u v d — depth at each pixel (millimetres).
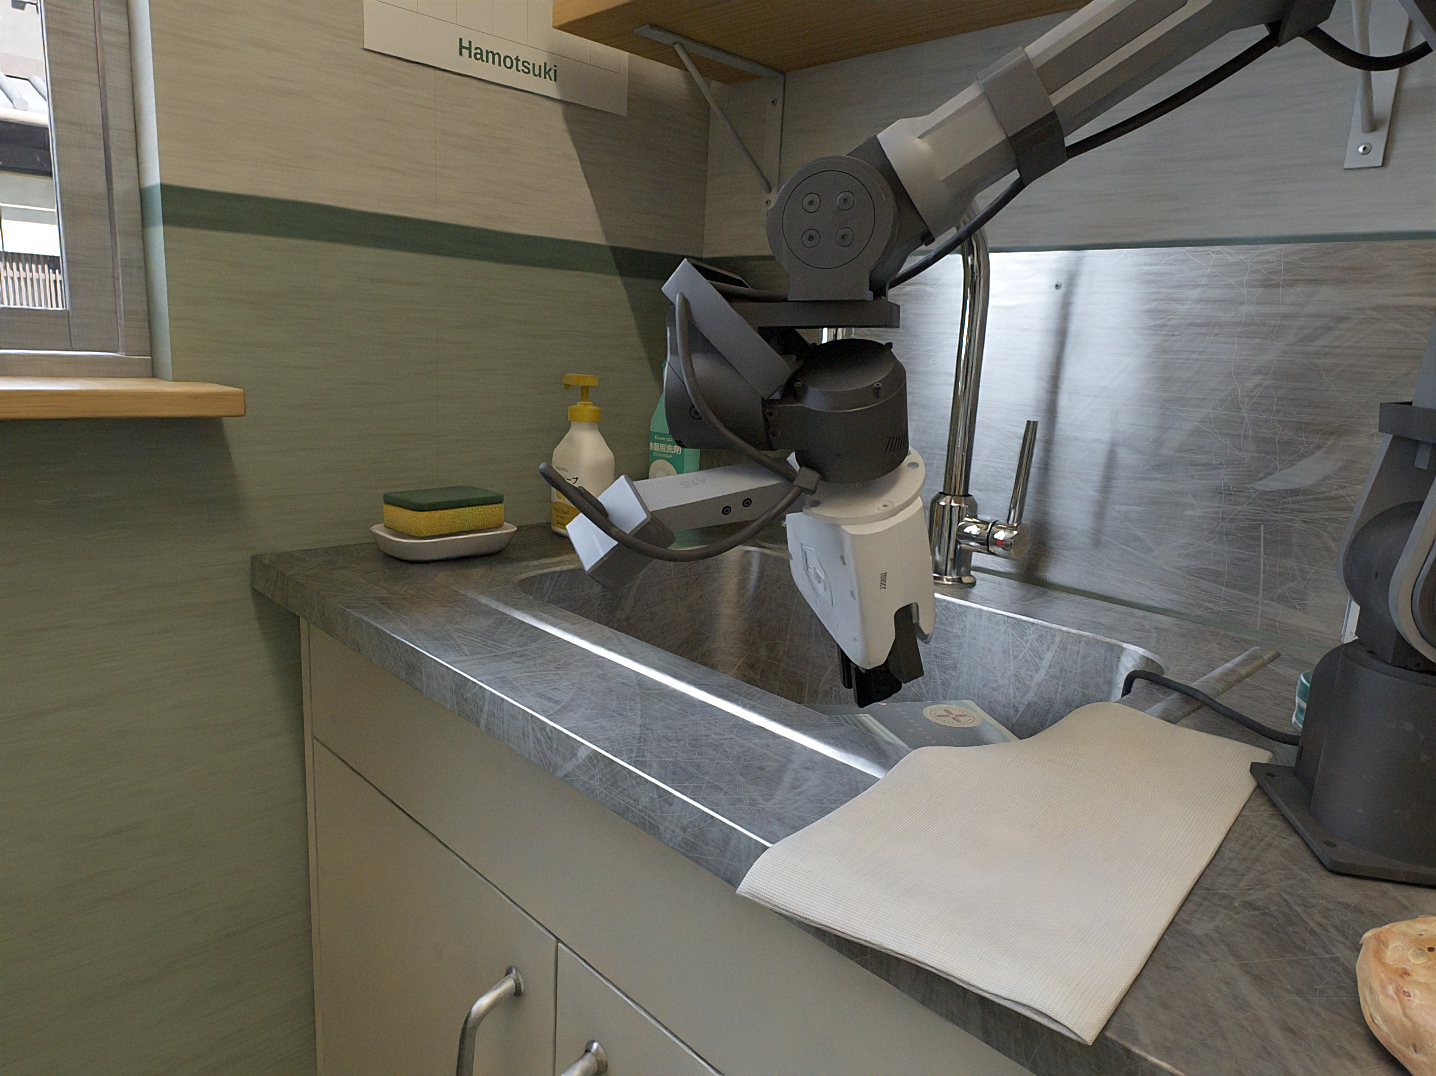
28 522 729
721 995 493
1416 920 317
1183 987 320
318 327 855
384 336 899
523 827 621
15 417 643
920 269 494
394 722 749
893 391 445
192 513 809
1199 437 770
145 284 804
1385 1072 286
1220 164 740
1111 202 803
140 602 794
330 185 840
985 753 491
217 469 817
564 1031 610
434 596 738
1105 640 715
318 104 821
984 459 912
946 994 340
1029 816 422
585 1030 592
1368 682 401
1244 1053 291
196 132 760
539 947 622
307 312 846
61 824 782
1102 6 385
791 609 937
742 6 842
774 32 907
